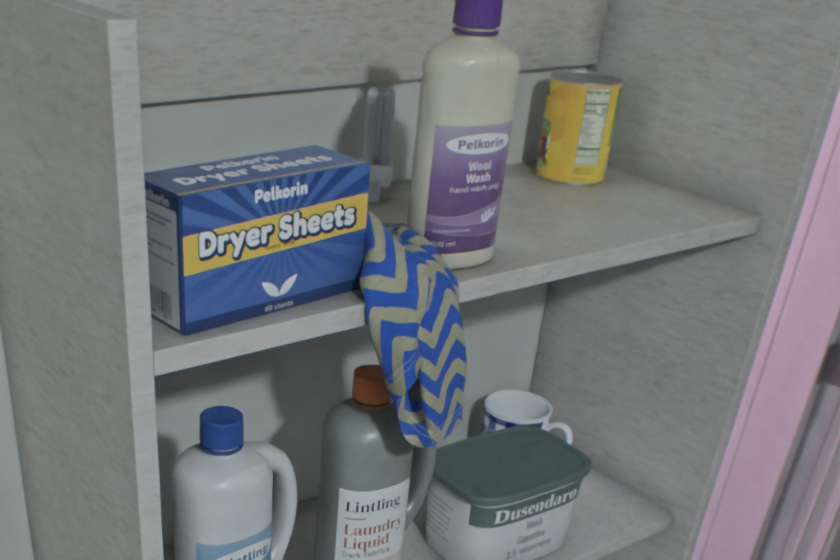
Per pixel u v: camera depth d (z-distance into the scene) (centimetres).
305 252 73.2
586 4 106.1
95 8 58.3
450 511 108.1
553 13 104.1
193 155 90.4
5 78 69.5
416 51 96.8
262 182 67.8
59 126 64.4
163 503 109.2
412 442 83.3
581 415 129.8
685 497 120.0
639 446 123.5
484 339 125.9
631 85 108.6
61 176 66.6
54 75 62.6
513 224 94.4
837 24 89.2
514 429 115.9
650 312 115.9
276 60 88.8
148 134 87.0
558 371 130.7
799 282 209.3
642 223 96.7
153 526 75.2
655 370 117.9
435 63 74.1
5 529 99.1
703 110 102.6
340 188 72.5
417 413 83.8
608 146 106.3
